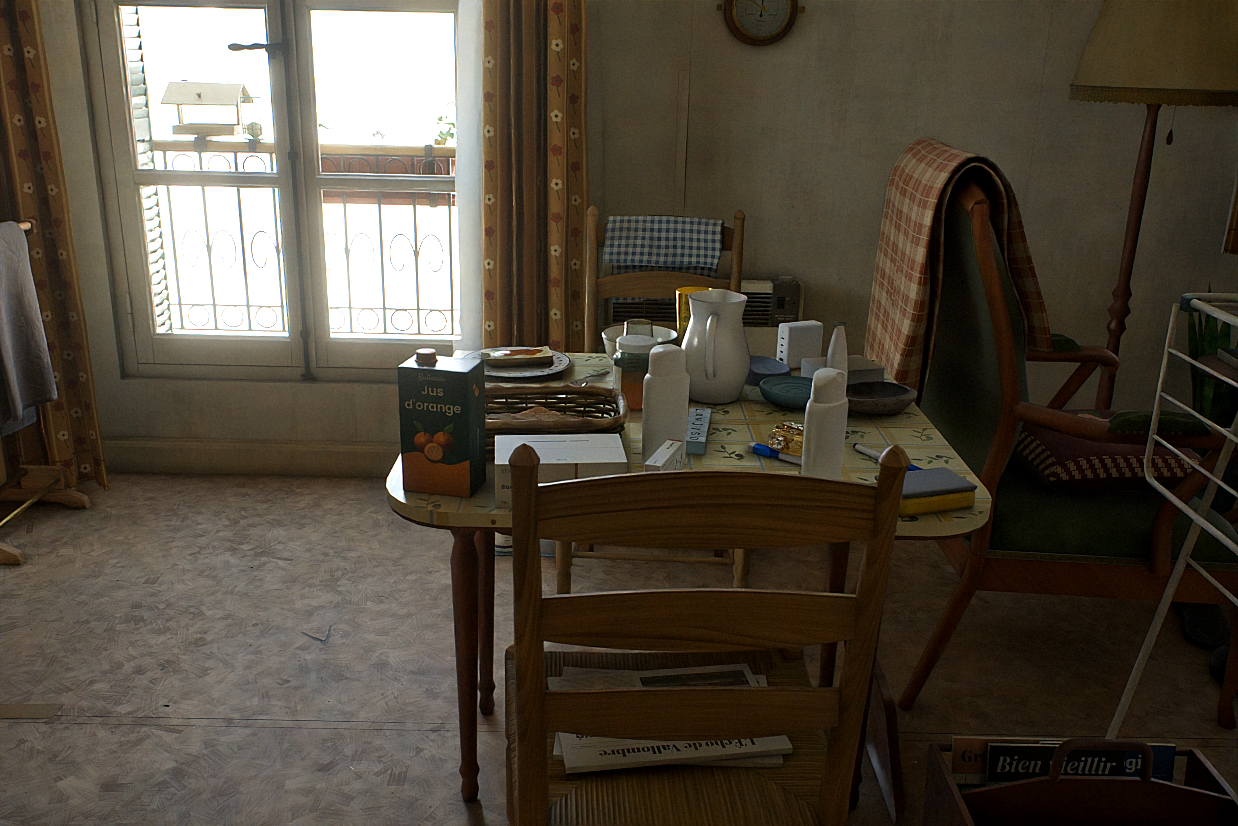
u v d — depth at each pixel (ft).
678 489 3.426
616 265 9.047
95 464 10.571
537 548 3.563
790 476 3.452
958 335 7.518
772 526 3.490
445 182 10.516
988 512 4.597
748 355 5.835
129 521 10.150
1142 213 9.529
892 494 3.515
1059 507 7.270
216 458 11.273
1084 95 9.126
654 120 10.251
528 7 9.144
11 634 8.174
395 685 7.632
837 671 7.932
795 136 10.293
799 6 9.929
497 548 9.685
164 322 11.716
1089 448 7.367
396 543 9.824
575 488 3.458
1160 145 10.310
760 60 10.081
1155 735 7.251
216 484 11.051
